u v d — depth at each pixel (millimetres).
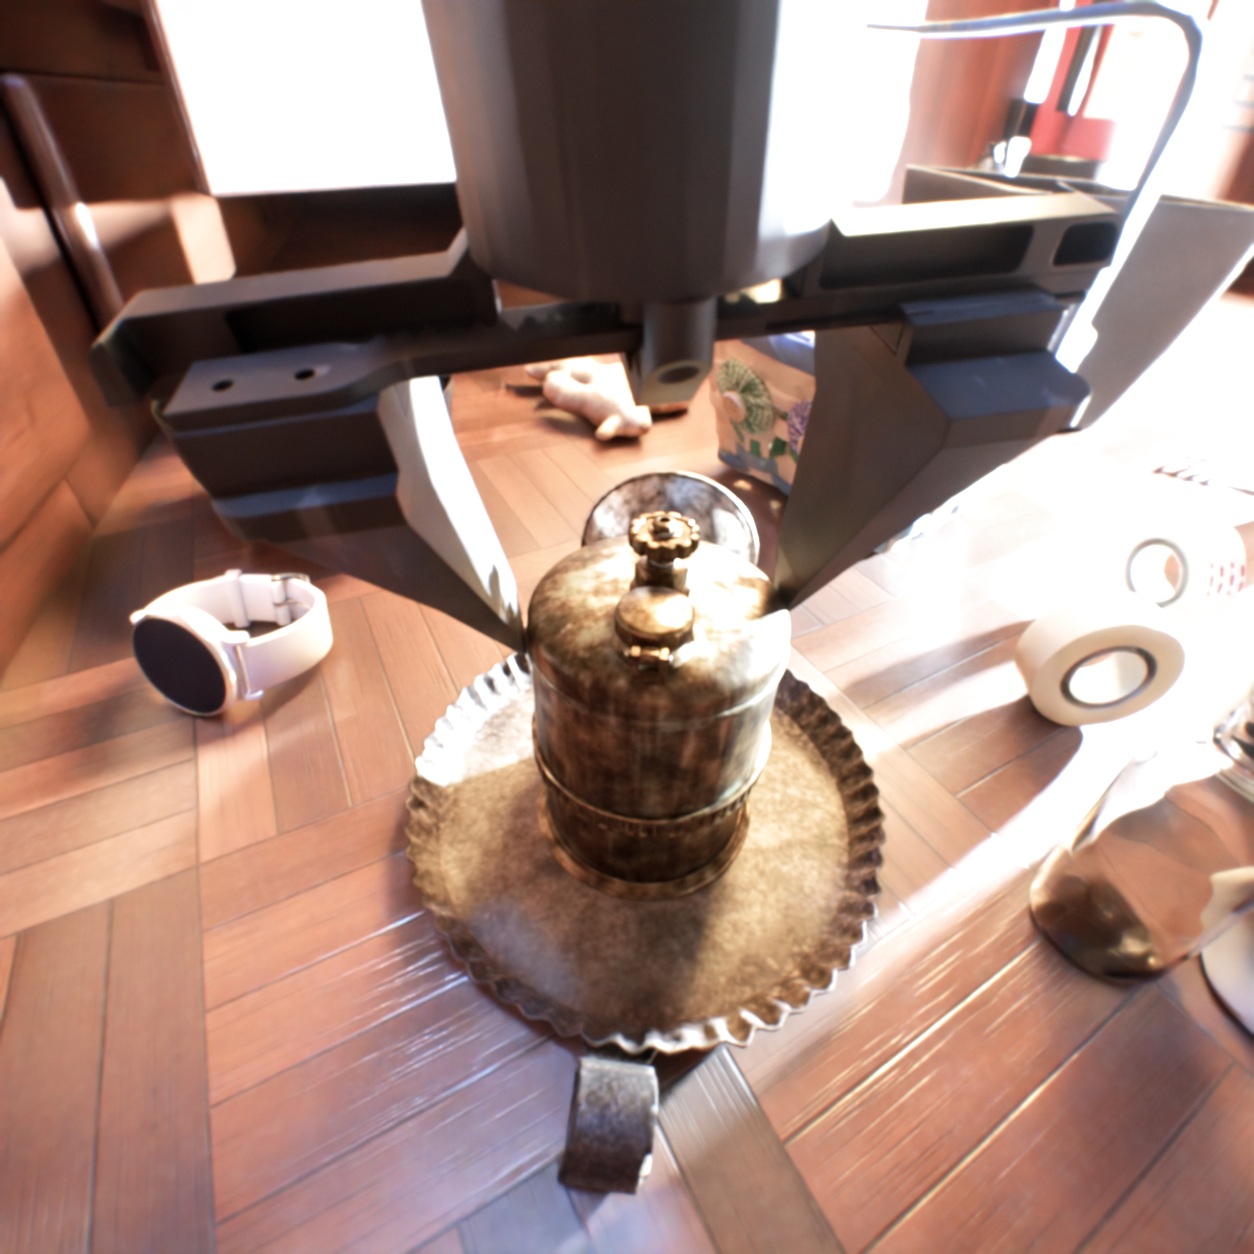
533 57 65
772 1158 146
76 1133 143
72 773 221
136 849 200
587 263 79
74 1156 140
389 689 260
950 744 248
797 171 76
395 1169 142
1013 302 111
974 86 670
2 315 259
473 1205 137
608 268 79
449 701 256
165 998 167
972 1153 148
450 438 137
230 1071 155
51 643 273
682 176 71
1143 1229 137
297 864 199
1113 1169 145
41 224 334
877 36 588
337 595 307
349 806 216
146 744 233
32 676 257
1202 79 207
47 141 321
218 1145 143
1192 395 605
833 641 295
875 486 125
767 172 74
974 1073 161
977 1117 153
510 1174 142
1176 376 653
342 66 348
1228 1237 136
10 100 308
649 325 85
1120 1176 144
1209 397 603
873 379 124
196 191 550
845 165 649
